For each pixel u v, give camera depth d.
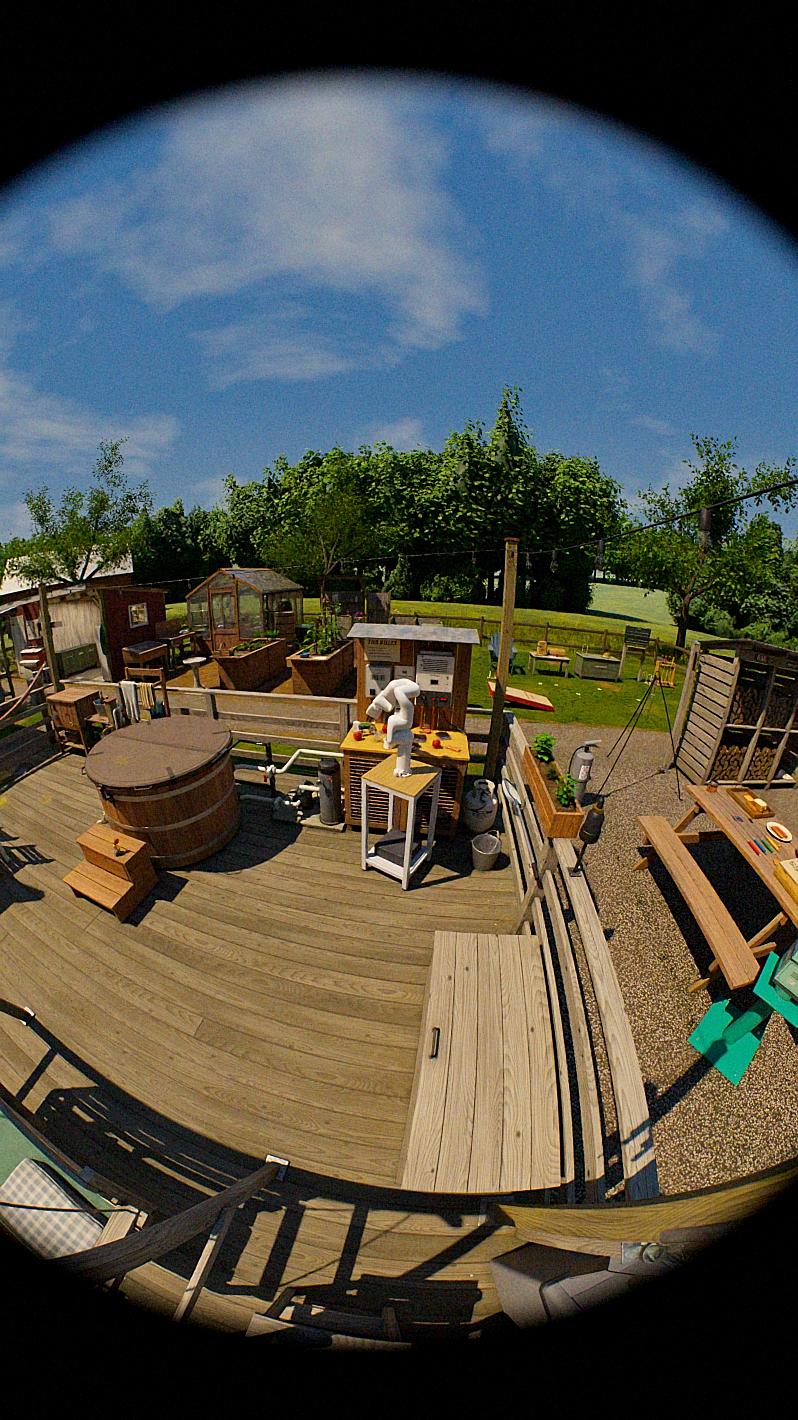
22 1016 0.993
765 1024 0.761
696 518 9.201
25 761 3.867
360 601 11.519
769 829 1.502
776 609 22.848
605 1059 1.072
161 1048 1.188
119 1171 0.477
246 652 7.222
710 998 1.139
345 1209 0.545
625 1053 0.585
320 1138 0.881
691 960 1.452
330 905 2.336
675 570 9.926
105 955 1.649
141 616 9.527
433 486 32.771
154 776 2.286
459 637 2.768
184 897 2.271
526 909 1.836
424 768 2.481
